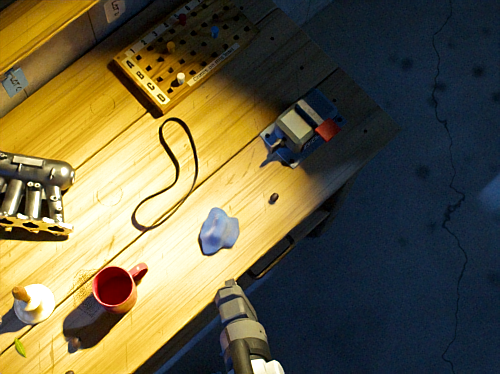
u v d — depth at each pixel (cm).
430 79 277.7
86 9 148.6
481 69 279.7
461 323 252.0
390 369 246.7
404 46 281.3
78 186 171.1
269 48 183.0
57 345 160.7
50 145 173.7
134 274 157.4
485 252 259.4
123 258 166.7
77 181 171.5
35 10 147.8
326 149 176.0
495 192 265.9
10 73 154.7
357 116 178.7
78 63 180.0
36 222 163.4
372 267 256.4
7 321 161.8
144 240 168.1
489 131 272.6
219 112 177.7
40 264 165.6
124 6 168.1
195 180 171.3
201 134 175.9
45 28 146.8
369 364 246.9
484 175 267.6
